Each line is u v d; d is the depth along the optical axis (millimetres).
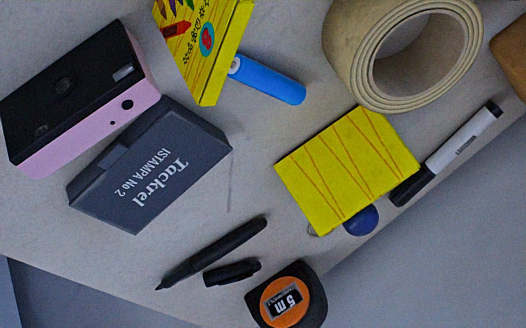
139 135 548
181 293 735
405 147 618
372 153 622
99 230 628
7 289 1041
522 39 621
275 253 745
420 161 726
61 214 598
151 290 714
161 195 595
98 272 666
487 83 680
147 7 492
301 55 573
